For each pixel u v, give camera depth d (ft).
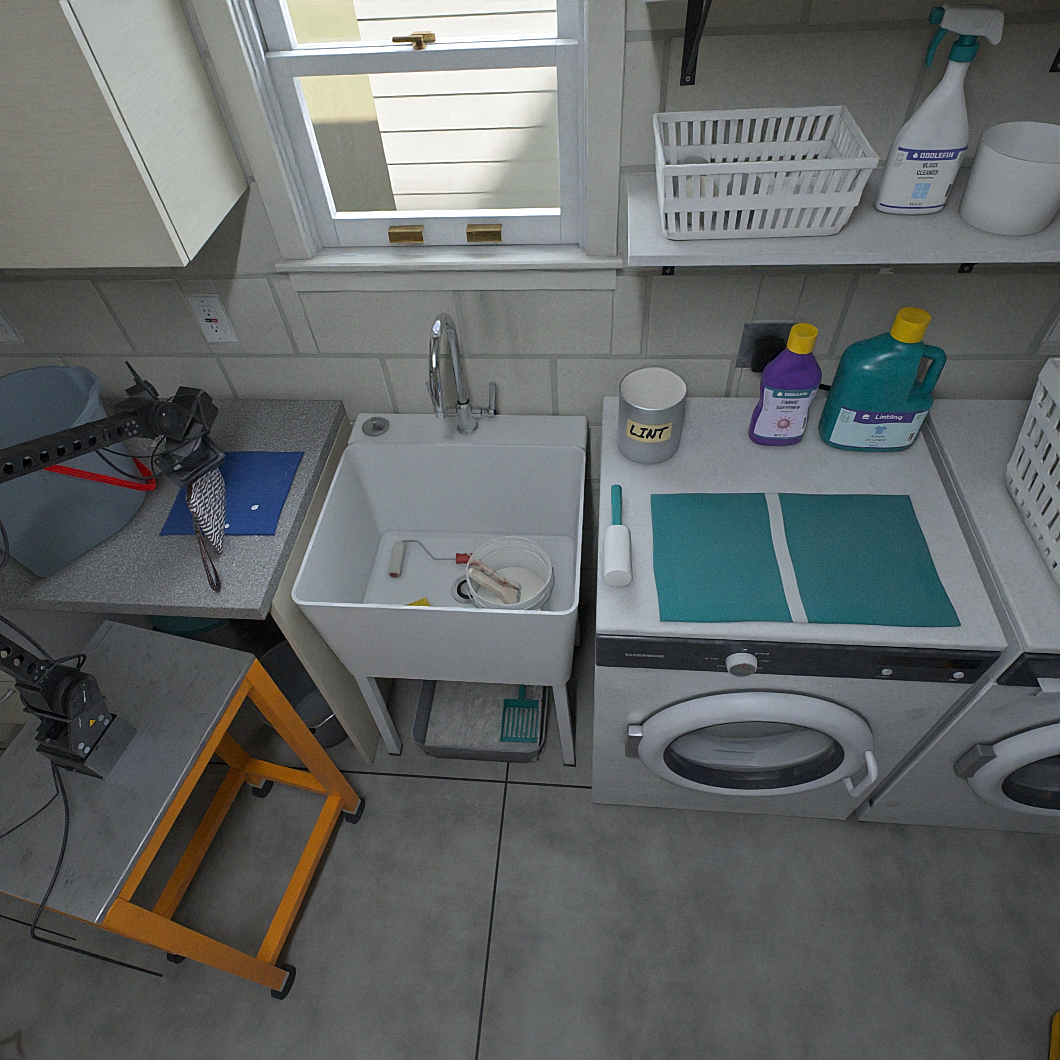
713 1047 5.127
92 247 3.654
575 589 4.433
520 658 4.866
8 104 3.131
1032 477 4.119
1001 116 3.711
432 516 5.982
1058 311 4.542
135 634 4.328
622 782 5.783
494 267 4.534
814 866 5.869
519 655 4.828
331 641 4.894
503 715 6.692
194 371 5.575
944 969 5.351
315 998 5.472
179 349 5.409
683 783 5.269
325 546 5.014
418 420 5.587
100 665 4.198
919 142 3.337
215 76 3.889
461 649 4.827
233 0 3.612
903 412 4.402
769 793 5.279
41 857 3.490
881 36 3.488
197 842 5.633
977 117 3.724
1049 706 4.188
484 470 5.530
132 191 3.397
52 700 3.419
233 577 4.493
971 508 4.337
